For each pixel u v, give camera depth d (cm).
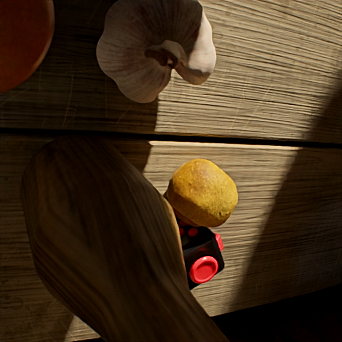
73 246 12.0
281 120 25.6
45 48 10.2
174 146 22.7
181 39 16.3
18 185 19.4
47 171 15.8
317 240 32.0
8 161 18.7
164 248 12.2
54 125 19.2
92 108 19.8
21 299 21.7
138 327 9.3
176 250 12.8
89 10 18.0
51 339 23.6
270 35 22.9
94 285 11.1
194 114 22.6
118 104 20.3
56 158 16.4
